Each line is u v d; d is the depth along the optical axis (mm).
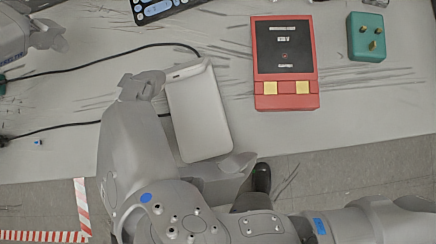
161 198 188
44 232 1495
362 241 178
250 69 464
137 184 204
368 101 429
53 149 527
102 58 507
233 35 469
